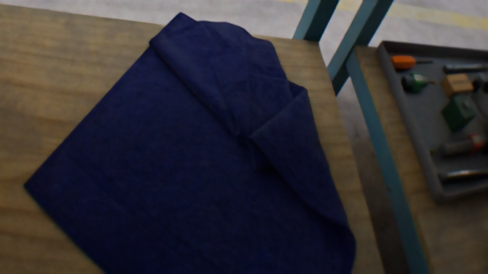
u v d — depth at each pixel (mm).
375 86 603
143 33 573
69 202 368
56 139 418
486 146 534
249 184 433
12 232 329
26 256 318
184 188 413
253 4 1021
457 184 482
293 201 428
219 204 408
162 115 476
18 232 331
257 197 423
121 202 384
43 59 493
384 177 530
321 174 445
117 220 368
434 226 431
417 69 653
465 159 519
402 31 1098
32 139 409
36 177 376
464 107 544
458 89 602
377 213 653
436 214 445
